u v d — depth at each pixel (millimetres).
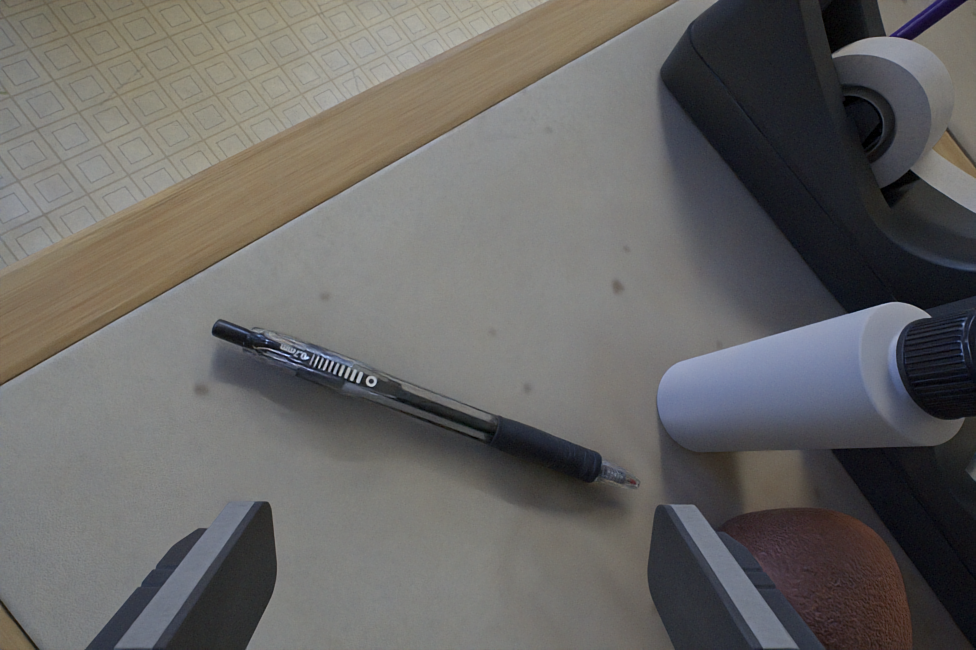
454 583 158
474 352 177
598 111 217
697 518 99
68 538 134
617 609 170
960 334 107
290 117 1050
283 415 155
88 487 137
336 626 146
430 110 195
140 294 152
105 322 149
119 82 969
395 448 162
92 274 150
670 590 99
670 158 223
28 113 912
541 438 166
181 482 144
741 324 213
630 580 174
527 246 193
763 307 219
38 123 912
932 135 186
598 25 230
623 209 209
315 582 147
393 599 152
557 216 199
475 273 184
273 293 162
